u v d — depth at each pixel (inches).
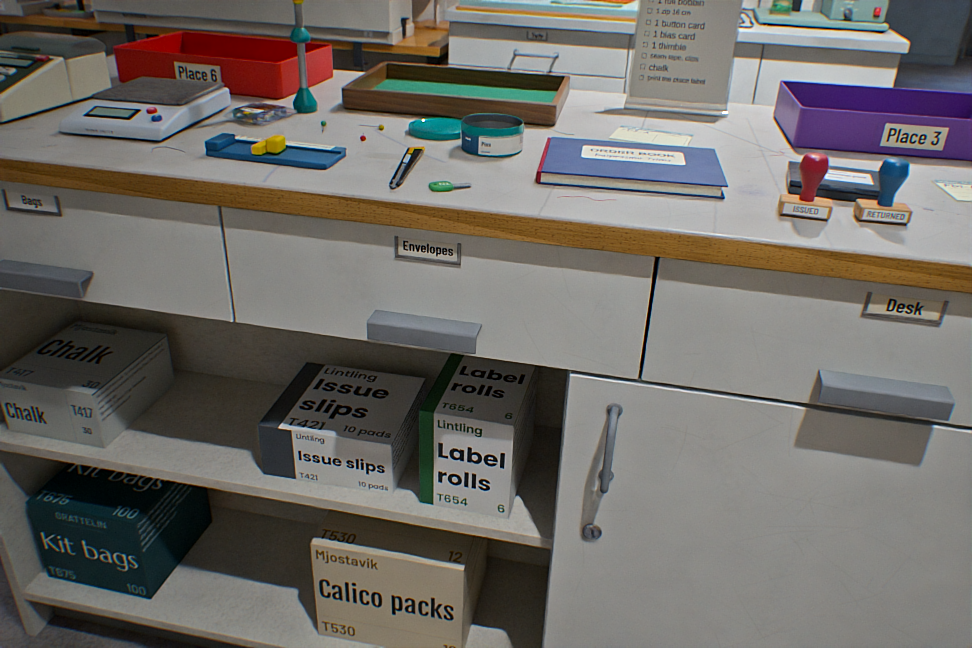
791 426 35.13
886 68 92.76
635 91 49.69
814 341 33.11
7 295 49.25
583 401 36.79
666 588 40.87
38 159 36.51
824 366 33.52
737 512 37.81
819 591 38.92
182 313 39.32
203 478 46.37
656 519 39.00
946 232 32.60
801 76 95.04
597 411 36.88
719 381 34.86
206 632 51.72
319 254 36.16
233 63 47.87
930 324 31.76
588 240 32.61
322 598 50.02
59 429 48.43
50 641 55.50
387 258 35.52
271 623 52.35
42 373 48.18
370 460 44.71
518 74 52.14
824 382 32.71
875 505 36.06
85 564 53.55
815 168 32.21
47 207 38.08
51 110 44.11
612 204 34.05
